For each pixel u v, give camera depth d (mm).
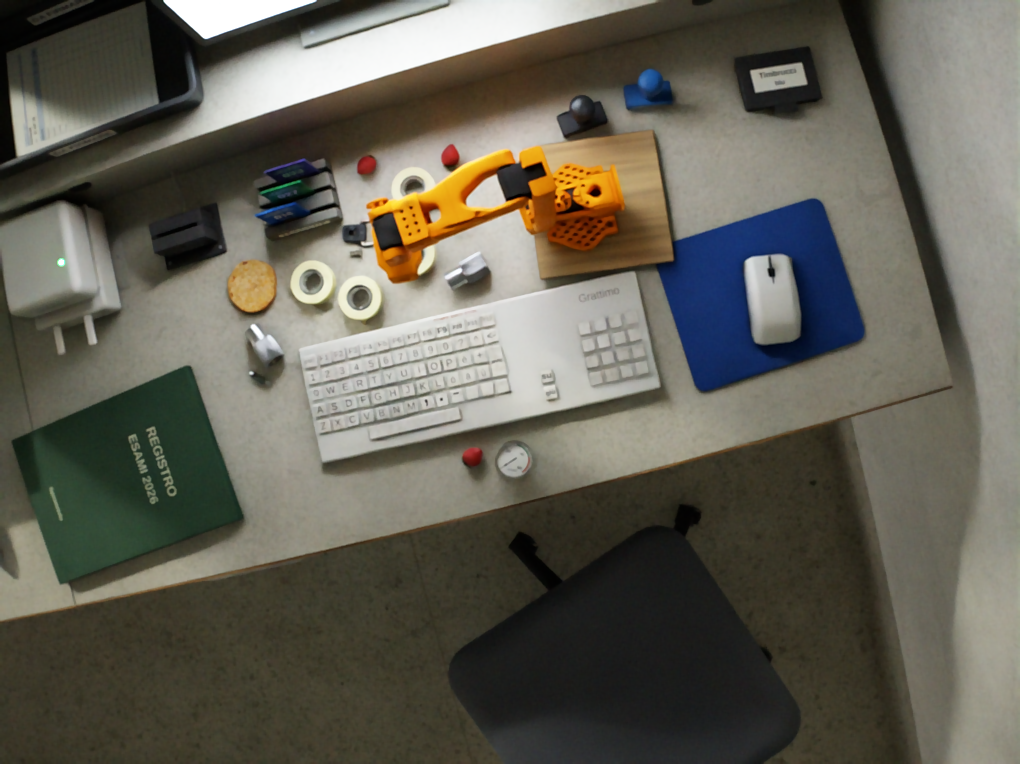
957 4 879
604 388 1114
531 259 1141
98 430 1170
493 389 1122
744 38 1122
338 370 1139
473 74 1121
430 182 1134
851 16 1182
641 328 1112
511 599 1893
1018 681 1146
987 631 1236
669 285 1121
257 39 1033
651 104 1115
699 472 1866
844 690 1829
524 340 1123
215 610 1948
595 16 999
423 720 1904
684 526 1756
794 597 1843
